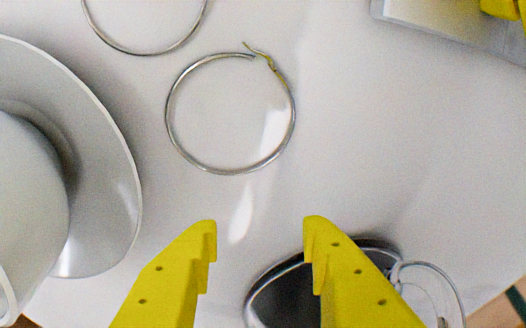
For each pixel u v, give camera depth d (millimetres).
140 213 109
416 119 75
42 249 87
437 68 69
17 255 76
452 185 66
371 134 85
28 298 80
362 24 82
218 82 107
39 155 104
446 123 68
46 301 180
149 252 134
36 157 102
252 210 109
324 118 92
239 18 100
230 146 109
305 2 90
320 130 94
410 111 76
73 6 126
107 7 120
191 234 67
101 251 126
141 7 114
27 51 118
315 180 96
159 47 114
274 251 107
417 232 75
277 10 94
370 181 86
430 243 70
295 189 100
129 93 123
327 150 93
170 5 109
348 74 87
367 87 84
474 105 60
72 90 114
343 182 91
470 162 60
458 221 62
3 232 75
